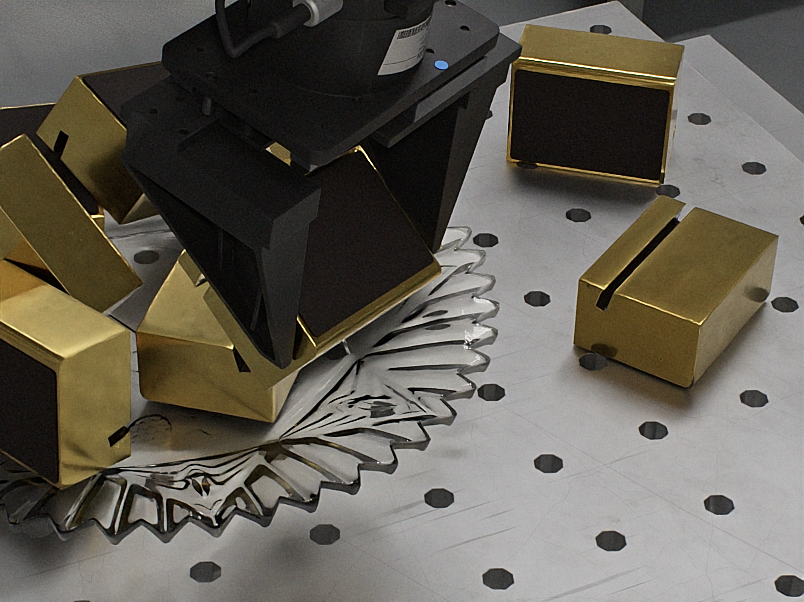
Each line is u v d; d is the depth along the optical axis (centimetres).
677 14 279.3
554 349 93.0
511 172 104.4
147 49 269.2
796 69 268.2
